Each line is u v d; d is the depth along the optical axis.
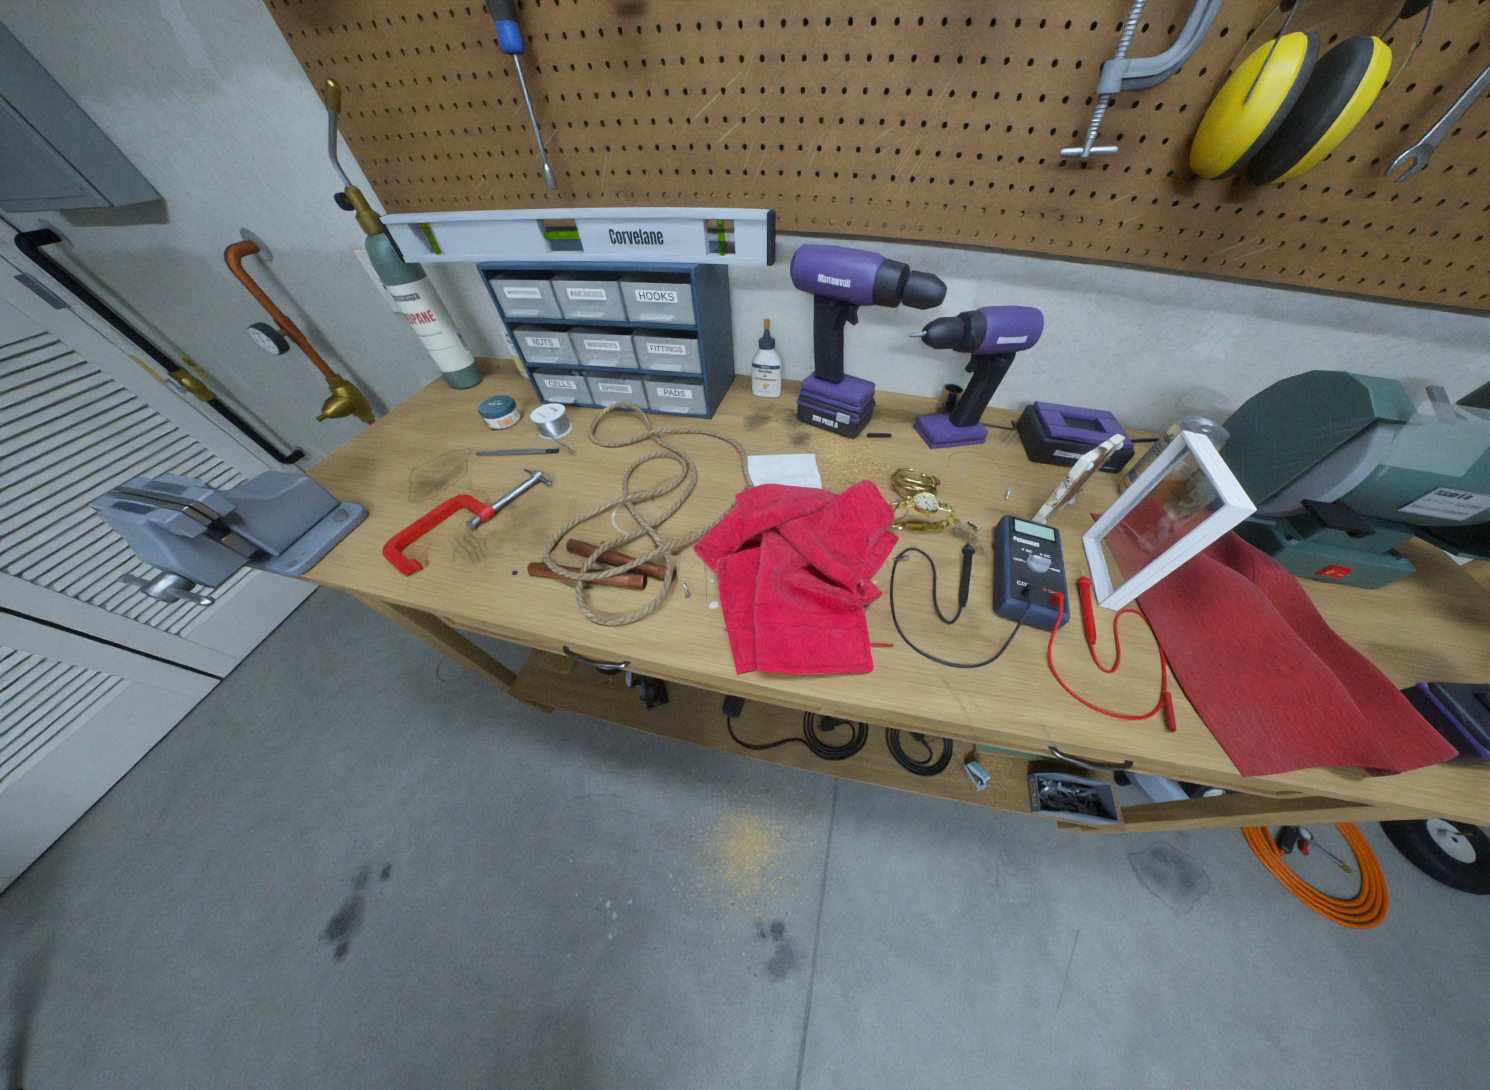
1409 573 0.407
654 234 0.464
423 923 0.905
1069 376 0.617
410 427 0.662
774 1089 0.746
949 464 0.581
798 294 0.617
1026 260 0.512
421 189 0.568
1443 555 0.475
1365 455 0.326
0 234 0.764
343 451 0.622
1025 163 0.421
